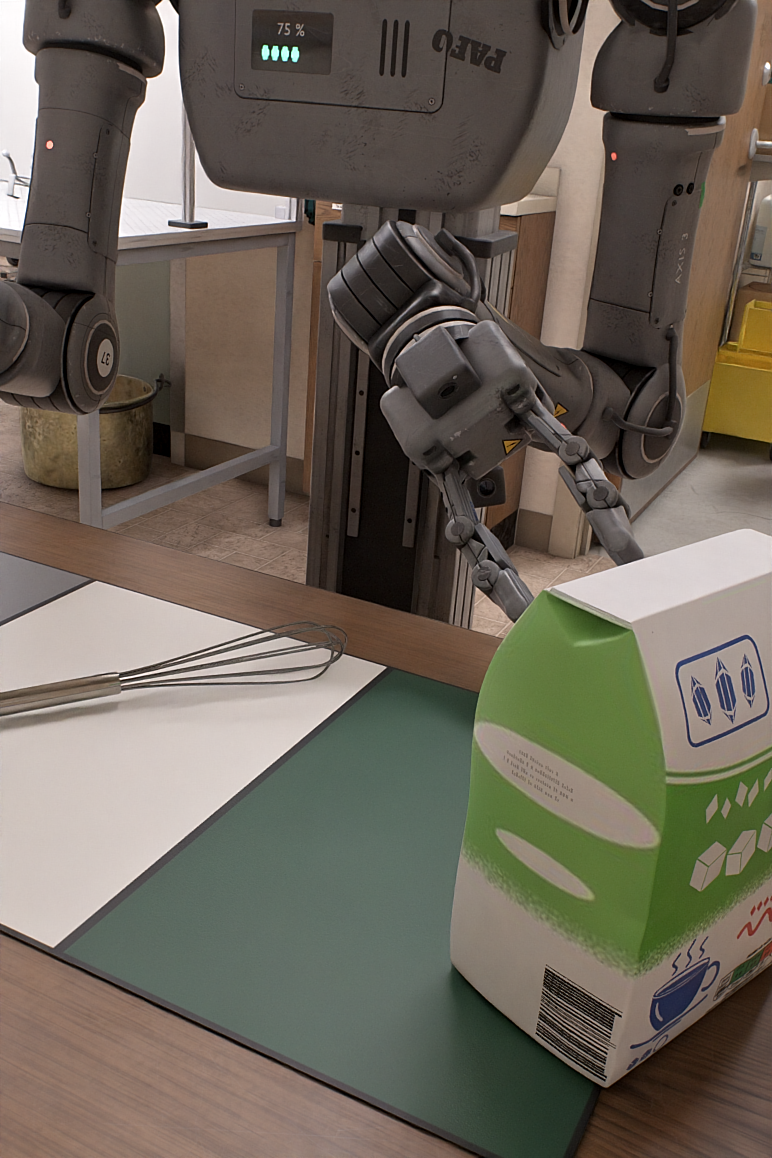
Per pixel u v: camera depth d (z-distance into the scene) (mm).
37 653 581
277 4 808
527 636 325
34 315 820
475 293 642
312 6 800
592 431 848
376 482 1127
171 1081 338
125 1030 355
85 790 472
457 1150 323
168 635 611
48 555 704
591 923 329
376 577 1164
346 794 483
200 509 3020
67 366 874
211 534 2855
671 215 826
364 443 1116
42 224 888
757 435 3828
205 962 383
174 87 2716
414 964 390
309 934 400
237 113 850
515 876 350
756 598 333
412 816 471
